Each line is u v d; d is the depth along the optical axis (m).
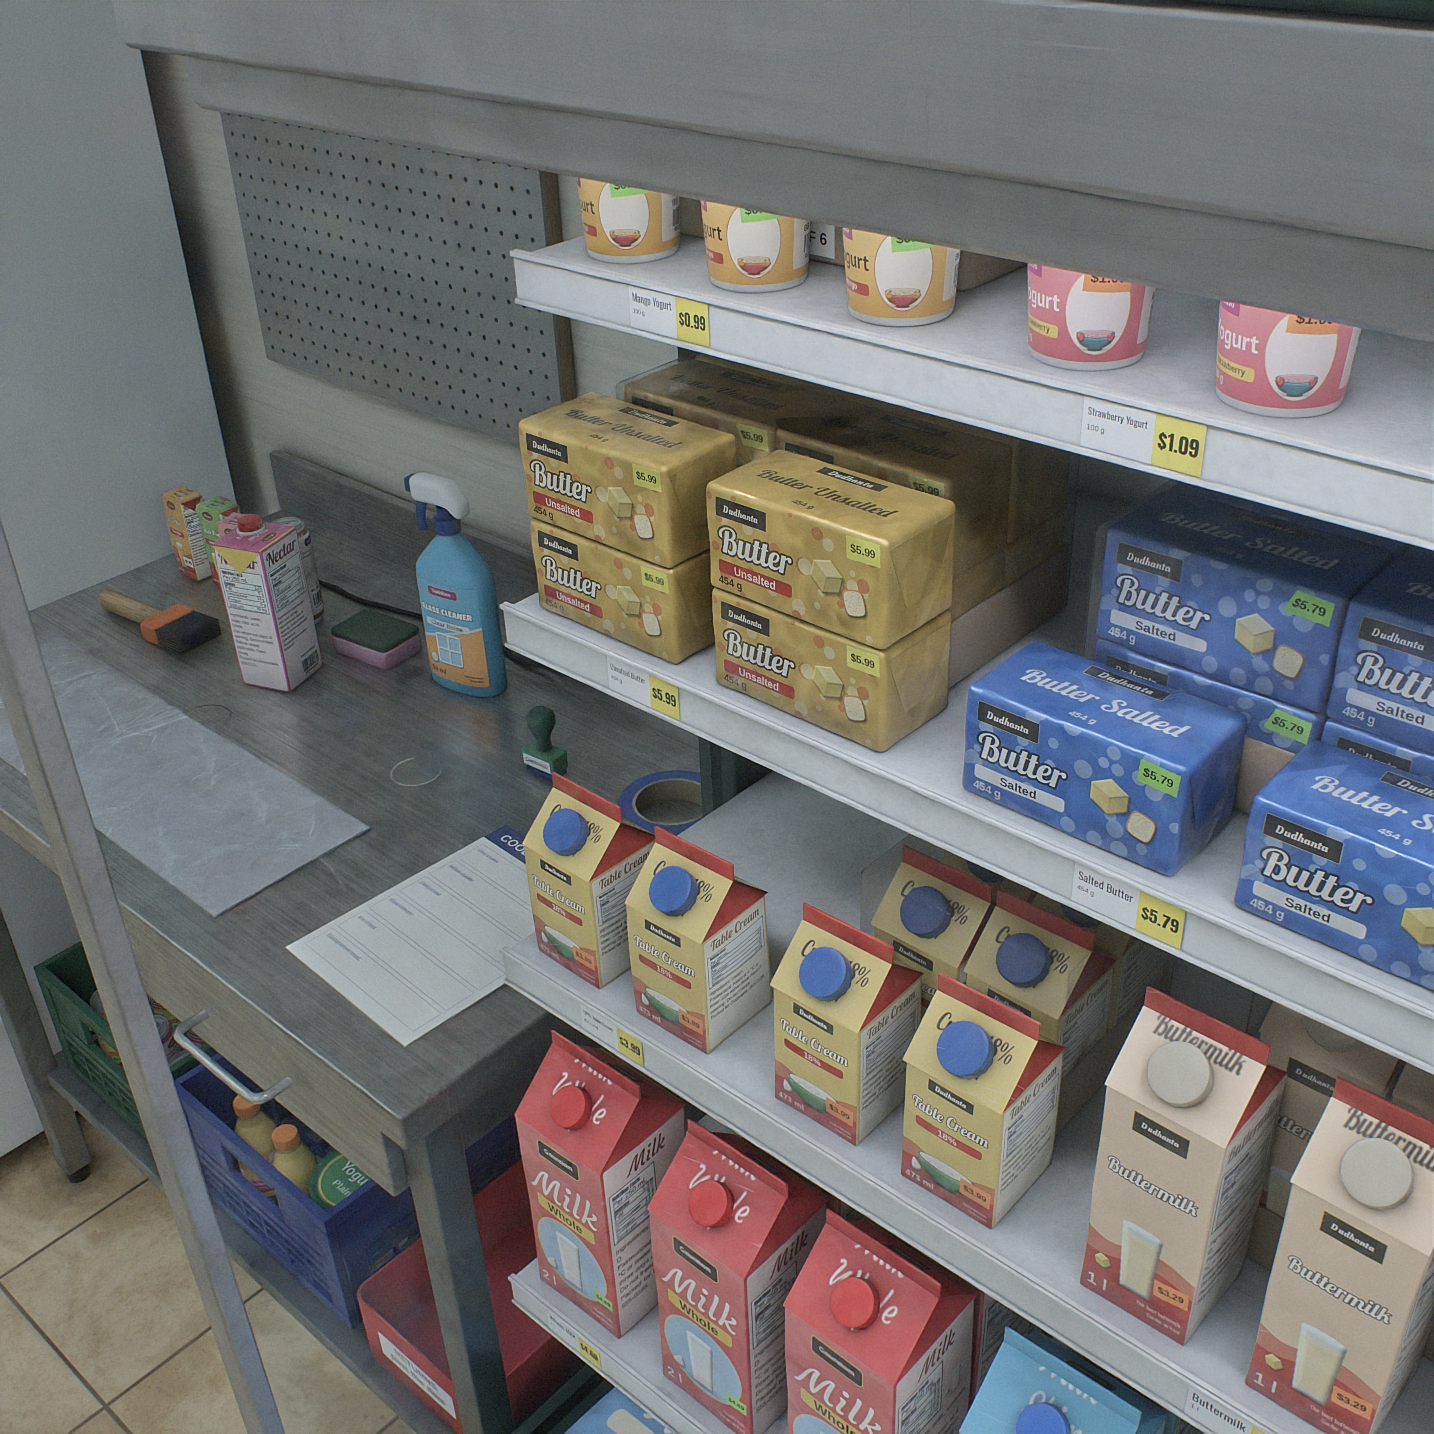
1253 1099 0.774
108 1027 2.031
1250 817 0.710
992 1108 0.861
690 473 0.897
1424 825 0.680
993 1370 0.949
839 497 0.837
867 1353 0.990
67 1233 2.279
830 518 0.814
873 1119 0.971
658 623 0.941
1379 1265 0.717
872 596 0.810
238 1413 2.020
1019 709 0.776
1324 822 0.686
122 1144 2.125
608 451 0.906
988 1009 0.877
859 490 0.844
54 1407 2.034
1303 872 0.702
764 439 0.923
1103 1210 0.834
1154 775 0.736
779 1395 1.153
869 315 0.795
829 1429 1.054
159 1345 2.112
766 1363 1.117
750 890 1.022
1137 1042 0.791
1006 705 0.781
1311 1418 0.793
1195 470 0.682
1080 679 0.794
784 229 0.832
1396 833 0.676
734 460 0.923
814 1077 0.962
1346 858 0.684
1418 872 0.662
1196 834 0.759
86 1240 2.267
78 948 2.172
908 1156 0.932
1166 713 0.764
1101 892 0.769
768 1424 1.157
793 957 0.952
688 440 0.912
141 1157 2.103
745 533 0.855
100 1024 2.037
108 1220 2.298
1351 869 0.684
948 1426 1.076
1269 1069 0.787
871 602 0.813
